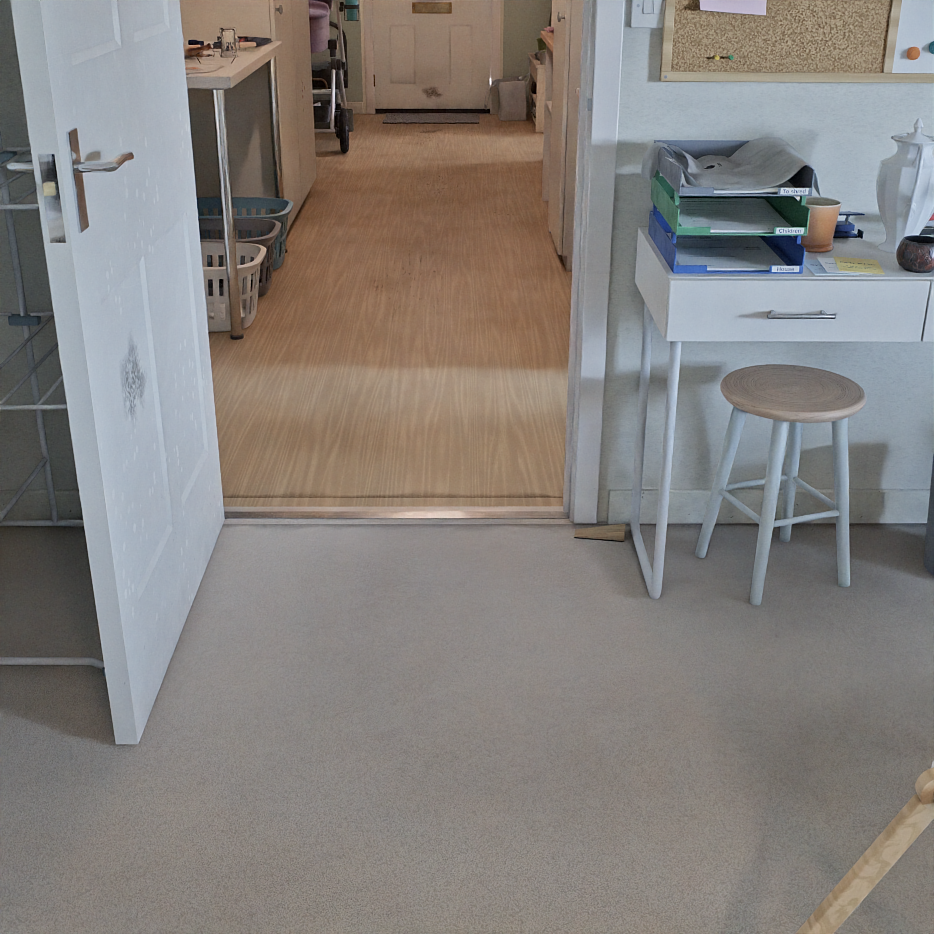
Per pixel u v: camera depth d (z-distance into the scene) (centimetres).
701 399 285.7
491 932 176.9
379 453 336.9
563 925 178.1
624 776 209.5
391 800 203.5
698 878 187.0
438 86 931.3
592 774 209.9
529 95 930.2
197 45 439.6
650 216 258.2
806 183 227.8
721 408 286.7
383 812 200.8
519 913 180.3
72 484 293.6
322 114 776.4
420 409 367.4
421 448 340.2
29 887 184.6
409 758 213.8
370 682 235.2
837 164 263.2
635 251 270.9
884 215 245.2
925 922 178.7
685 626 254.3
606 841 194.6
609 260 270.3
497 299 475.2
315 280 499.7
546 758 213.9
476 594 266.2
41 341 278.5
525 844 193.9
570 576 273.7
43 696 230.5
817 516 261.0
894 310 230.3
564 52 477.3
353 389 383.0
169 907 181.1
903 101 257.8
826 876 187.4
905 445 291.1
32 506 294.4
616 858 191.0
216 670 238.8
